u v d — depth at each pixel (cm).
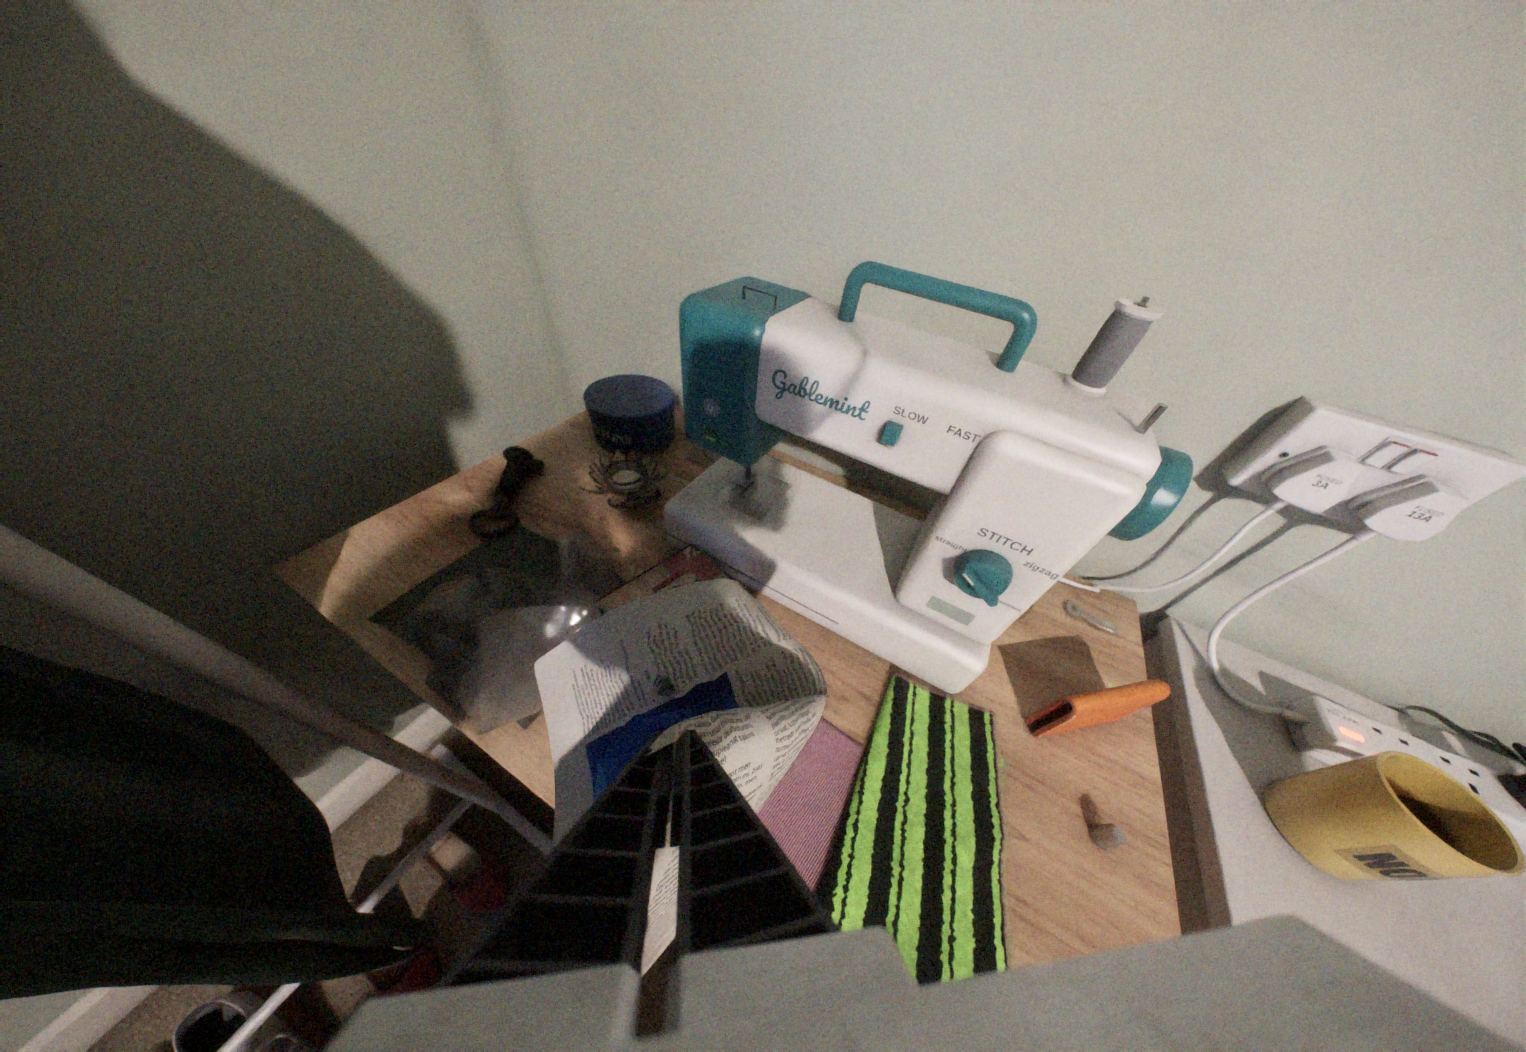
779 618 45.9
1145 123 32.0
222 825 38.7
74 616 28.6
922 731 38.5
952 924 28.9
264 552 57.1
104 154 36.2
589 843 7.2
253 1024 56.2
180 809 35.6
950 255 43.1
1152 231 35.2
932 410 27.8
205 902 34.5
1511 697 41.7
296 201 46.6
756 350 31.4
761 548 43.0
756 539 43.8
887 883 30.0
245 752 54.0
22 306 35.9
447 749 93.7
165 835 33.1
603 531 51.9
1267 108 29.0
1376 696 48.0
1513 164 25.8
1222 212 32.7
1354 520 37.3
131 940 24.8
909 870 30.8
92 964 23.0
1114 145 33.4
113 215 37.7
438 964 72.4
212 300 44.5
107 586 29.6
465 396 71.5
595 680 22.7
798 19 38.1
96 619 29.3
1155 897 31.8
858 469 65.3
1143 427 24.5
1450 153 26.6
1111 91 31.9
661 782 8.8
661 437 63.4
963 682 38.6
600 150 54.9
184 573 51.2
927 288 28.4
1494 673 41.3
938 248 43.3
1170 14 28.7
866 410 30.1
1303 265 32.3
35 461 39.5
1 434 37.5
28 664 38.5
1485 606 38.7
